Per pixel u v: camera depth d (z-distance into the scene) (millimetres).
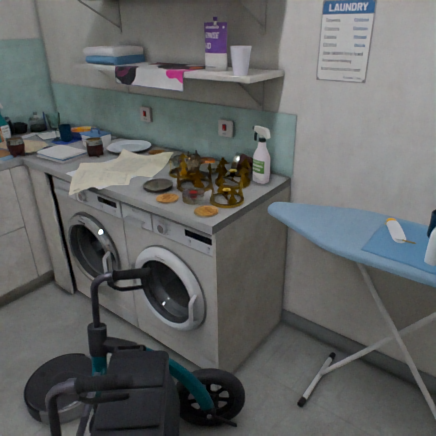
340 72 1589
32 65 2779
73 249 2316
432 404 1535
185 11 1950
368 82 1539
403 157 1560
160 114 2315
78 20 2475
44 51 2820
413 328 1529
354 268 1885
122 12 2216
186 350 2019
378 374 1956
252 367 2009
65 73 2767
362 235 1450
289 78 1738
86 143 2213
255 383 1921
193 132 2203
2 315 2402
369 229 1490
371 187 1686
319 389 1883
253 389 1890
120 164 2120
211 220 1514
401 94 1482
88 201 2073
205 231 1501
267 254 1919
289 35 1667
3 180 2211
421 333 1790
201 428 1714
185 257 1736
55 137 2636
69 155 2178
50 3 2587
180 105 2190
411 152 1535
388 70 1480
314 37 1605
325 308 2084
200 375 1589
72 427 1729
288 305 2243
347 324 2032
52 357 2093
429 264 1269
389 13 1410
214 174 1964
